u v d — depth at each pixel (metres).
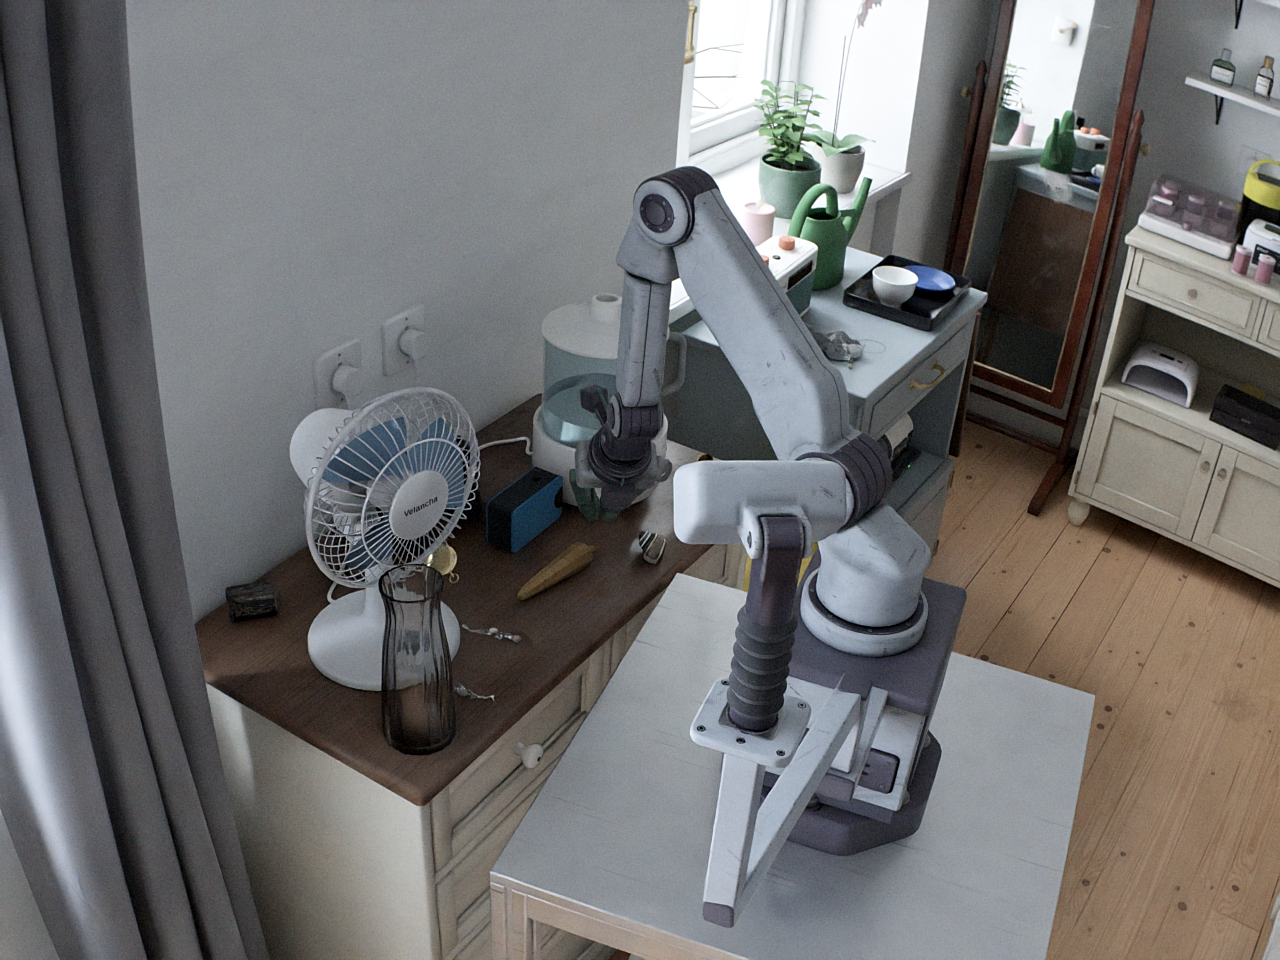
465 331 1.871
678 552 1.761
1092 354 3.279
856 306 2.503
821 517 0.751
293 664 1.557
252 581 1.708
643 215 1.177
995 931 1.302
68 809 1.314
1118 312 2.998
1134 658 3.021
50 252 1.003
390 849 1.548
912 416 2.879
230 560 1.652
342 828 1.588
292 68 1.349
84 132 0.975
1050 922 1.313
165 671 1.398
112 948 1.471
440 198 1.686
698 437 2.508
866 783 1.305
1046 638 3.053
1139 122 2.828
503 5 1.592
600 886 1.322
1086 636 3.070
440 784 1.438
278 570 1.690
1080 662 2.995
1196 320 2.887
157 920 1.537
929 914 1.315
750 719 0.802
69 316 1.053
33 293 1.016
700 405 2.462
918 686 1.237
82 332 1.082
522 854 1.347
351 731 1.479
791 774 1.017
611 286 2.153
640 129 2.010
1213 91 2.750
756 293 1.165
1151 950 2.375
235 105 1.307
